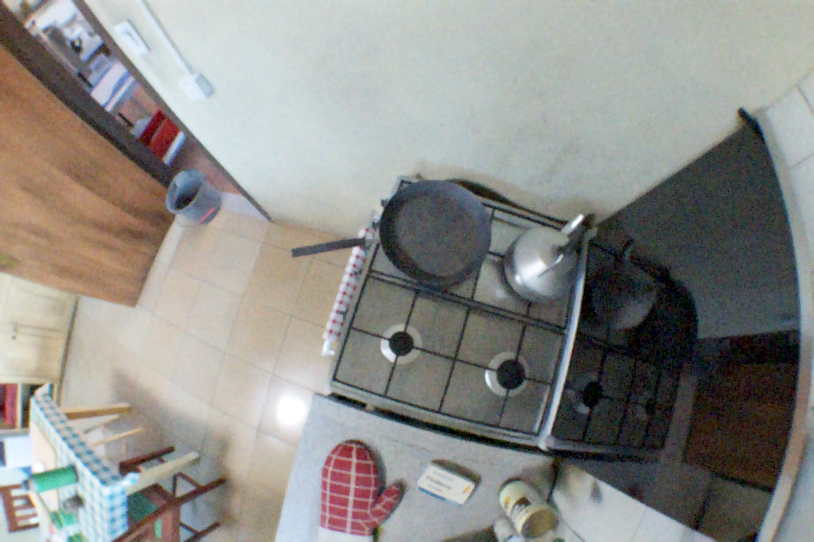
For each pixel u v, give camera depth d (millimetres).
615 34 256
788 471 98
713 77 222
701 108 279
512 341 672
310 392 1439
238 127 741
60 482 491
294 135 738
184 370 1441
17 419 821
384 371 655
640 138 403
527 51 345
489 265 710
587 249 686
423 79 464
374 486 547
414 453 585
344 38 402
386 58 434
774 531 78
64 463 602
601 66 315
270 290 1552
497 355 663
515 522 427
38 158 572
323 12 351
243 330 1501
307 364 1470
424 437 593
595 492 429
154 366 1437
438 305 689
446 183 677
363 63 454
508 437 618
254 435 1378
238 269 1576
